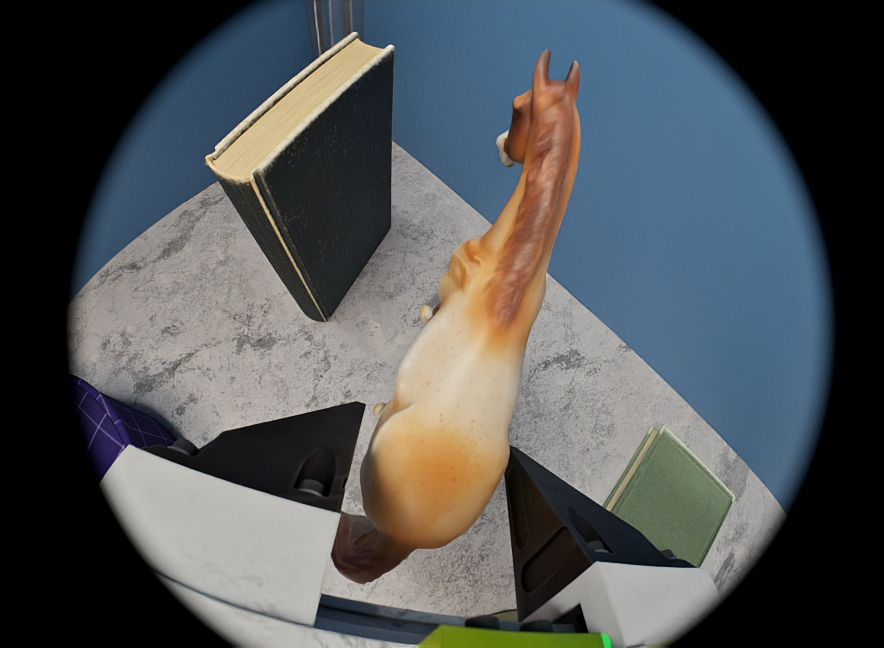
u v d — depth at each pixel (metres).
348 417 0.108
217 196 0.348
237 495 0.055
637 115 0.206
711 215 0.216
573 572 0.078
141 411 0.263
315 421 0.097
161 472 0.052
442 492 0.105
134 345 0.285
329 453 0.083
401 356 0.327
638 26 0.165
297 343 0.314
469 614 0.265
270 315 0.318
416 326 0.340
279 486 0.063
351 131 0.197
